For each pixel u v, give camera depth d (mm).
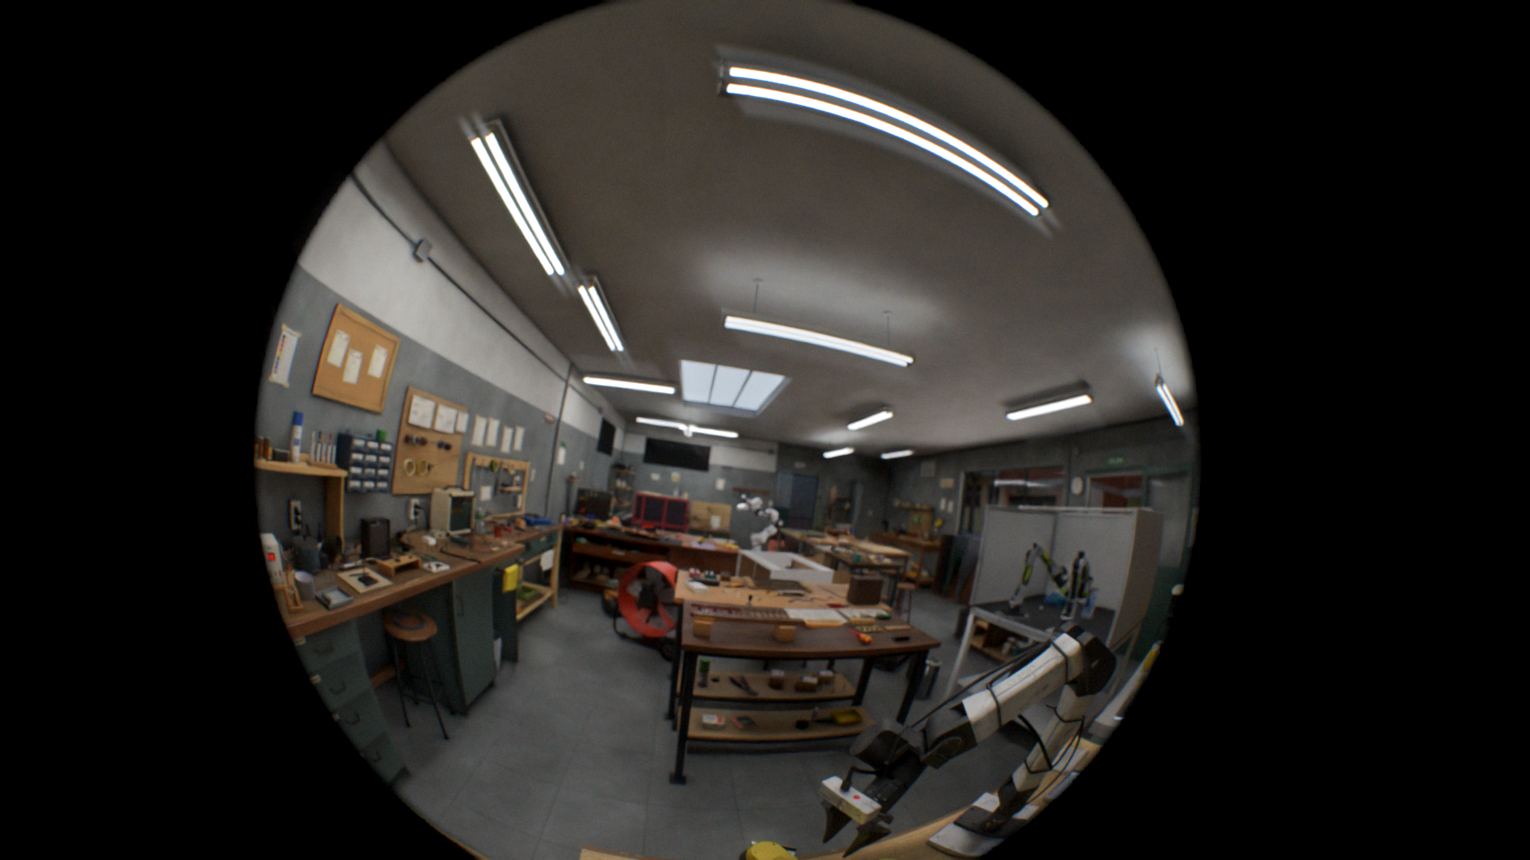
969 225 1122
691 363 4225
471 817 533
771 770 1409
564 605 3404
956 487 6136
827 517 10722
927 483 7164
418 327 1439
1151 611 1298
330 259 562
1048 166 550
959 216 1095
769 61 587
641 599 2913
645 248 1799
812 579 2821
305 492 711
